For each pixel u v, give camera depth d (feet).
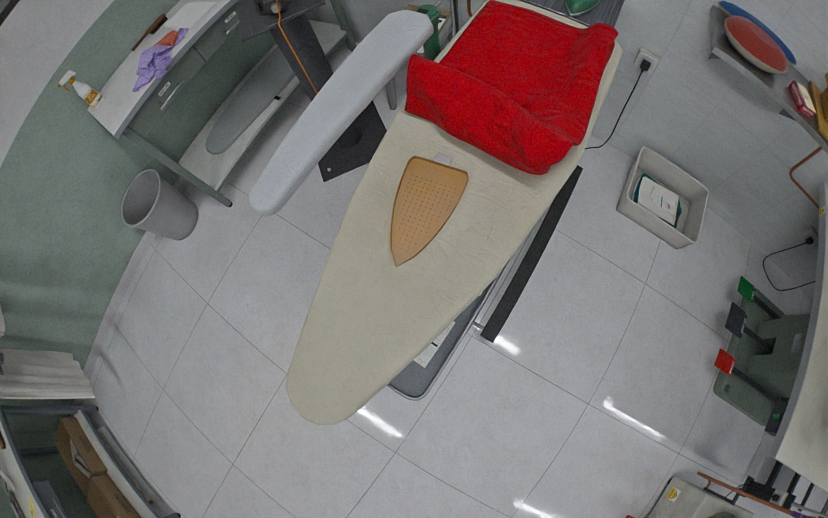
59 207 3.873
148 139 5.006
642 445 3.896
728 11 1.785
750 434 3.418
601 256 4.737
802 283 3.639
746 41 1.571
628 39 3.206
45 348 4.300
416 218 2.093
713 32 1.898
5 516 1.845
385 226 2.122
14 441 2.689
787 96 1.601
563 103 2.021
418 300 1.977
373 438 4.591
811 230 2.779
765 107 2.377
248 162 6.170
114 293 5.692
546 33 2.323
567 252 4.840
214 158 5.576
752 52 1.584
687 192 4.524
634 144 4.748
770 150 2.737
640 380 4.170
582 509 3.803
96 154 4.165
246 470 4.694
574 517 3.788
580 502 3.843
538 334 4.620
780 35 1.535
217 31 3.735
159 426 5.100
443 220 2.064
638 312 4.429
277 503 4.484
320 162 5.833
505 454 4.254
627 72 3.671
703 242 4.463
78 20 2.644
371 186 2.207
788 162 2.579
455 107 1.975
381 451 4.524
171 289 5.760
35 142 3.000
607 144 5.163
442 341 3.058
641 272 4.564
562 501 3.903
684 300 4.318
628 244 4.705
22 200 3.136
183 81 3.647
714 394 3.819
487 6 2.504
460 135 2.041
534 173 1.891
